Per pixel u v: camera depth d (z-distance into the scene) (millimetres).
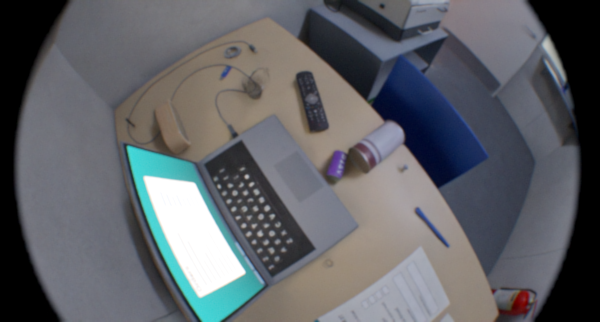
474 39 1309
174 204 317
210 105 556
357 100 556
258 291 344
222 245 359
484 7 925
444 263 407
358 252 429
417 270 407
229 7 587
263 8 672
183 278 230
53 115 219
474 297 360
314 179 469
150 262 414
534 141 1202
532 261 577
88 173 330
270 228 435
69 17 169
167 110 465
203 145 515
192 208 355
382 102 707
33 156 134
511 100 1342
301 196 457
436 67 1583
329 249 433
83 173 309
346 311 384
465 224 1118
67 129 277
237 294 295
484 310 336
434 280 395
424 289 389
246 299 302
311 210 447
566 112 548
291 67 596
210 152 509
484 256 1024
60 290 98
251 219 440
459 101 1456
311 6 779
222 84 580
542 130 1028
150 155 330
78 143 318
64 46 229
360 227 448
